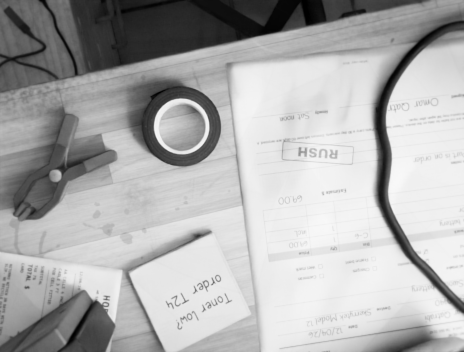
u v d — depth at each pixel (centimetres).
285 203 40.0
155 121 37.6
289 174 40.0
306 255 40.2
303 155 40.1
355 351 40.6
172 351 38.7
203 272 38.8
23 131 38.4
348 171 40.4
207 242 38.8
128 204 39.1
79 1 69.1
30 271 38.5
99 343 33.4
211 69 39.5
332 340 40.5
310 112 40.1
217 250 38.9
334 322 40.5
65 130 37.3
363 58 40.4
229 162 39.7
